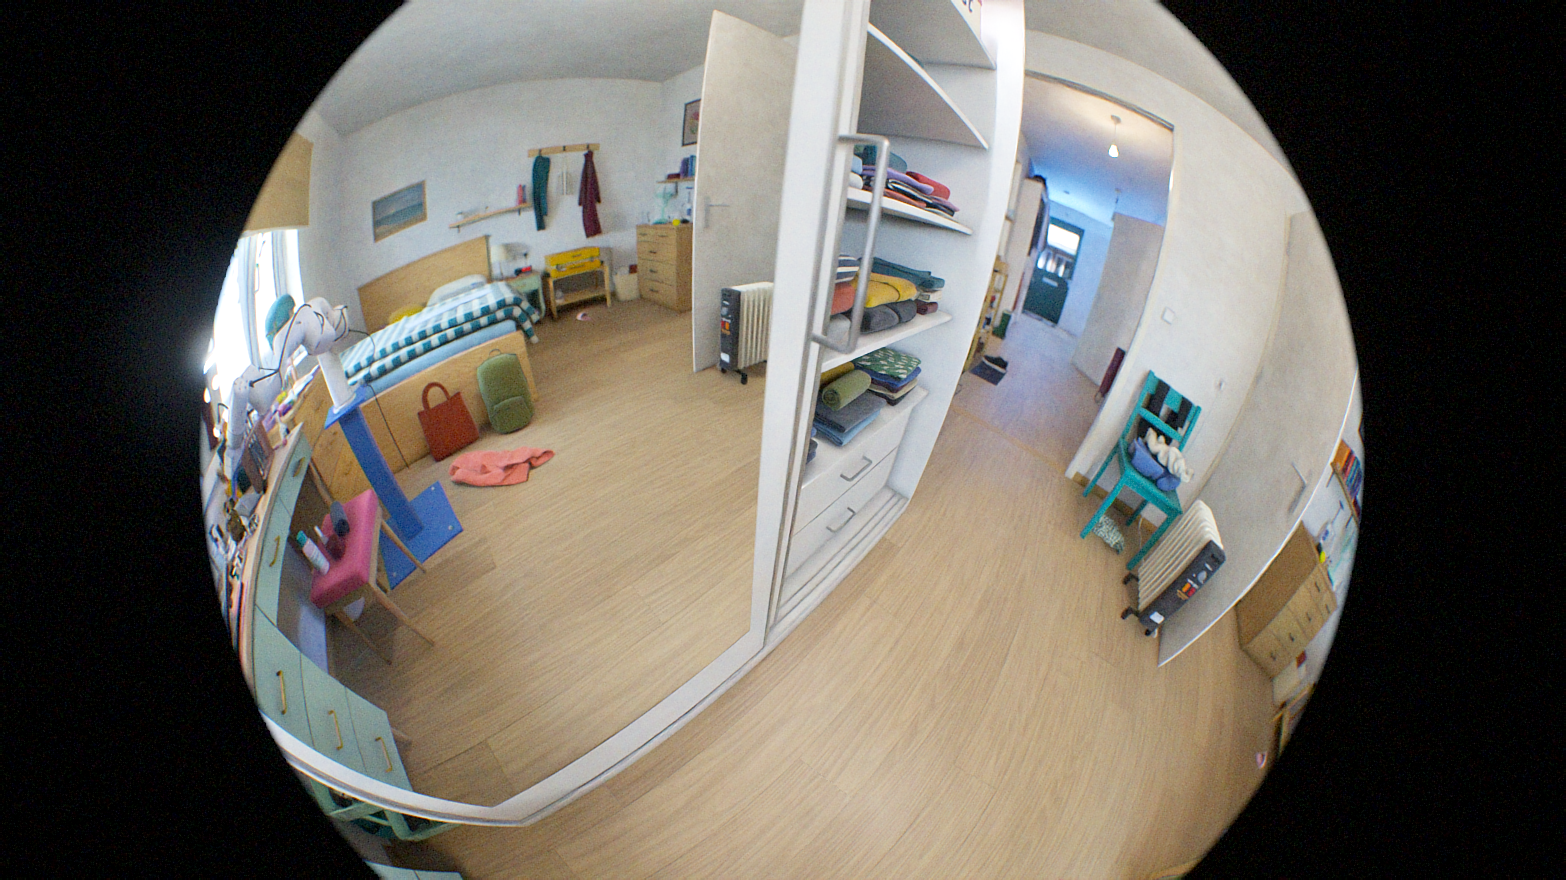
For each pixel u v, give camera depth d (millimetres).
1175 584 753
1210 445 992
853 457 1019
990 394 2551
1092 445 1624
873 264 976
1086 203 3727
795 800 631
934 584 1206
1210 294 744
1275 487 379
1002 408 2390
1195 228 655
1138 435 1320
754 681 902
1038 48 681
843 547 1228
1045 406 2562
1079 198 3681
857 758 730
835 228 374
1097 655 902
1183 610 799
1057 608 1099
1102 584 1173
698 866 448
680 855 467
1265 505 431
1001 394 2588
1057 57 648
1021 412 2390
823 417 868
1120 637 942
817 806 618
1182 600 716
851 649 1002
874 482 1330
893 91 468
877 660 974
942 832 521
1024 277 4286
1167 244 843
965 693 871
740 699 854
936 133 688
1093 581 1191
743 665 877
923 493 1591
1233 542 607
